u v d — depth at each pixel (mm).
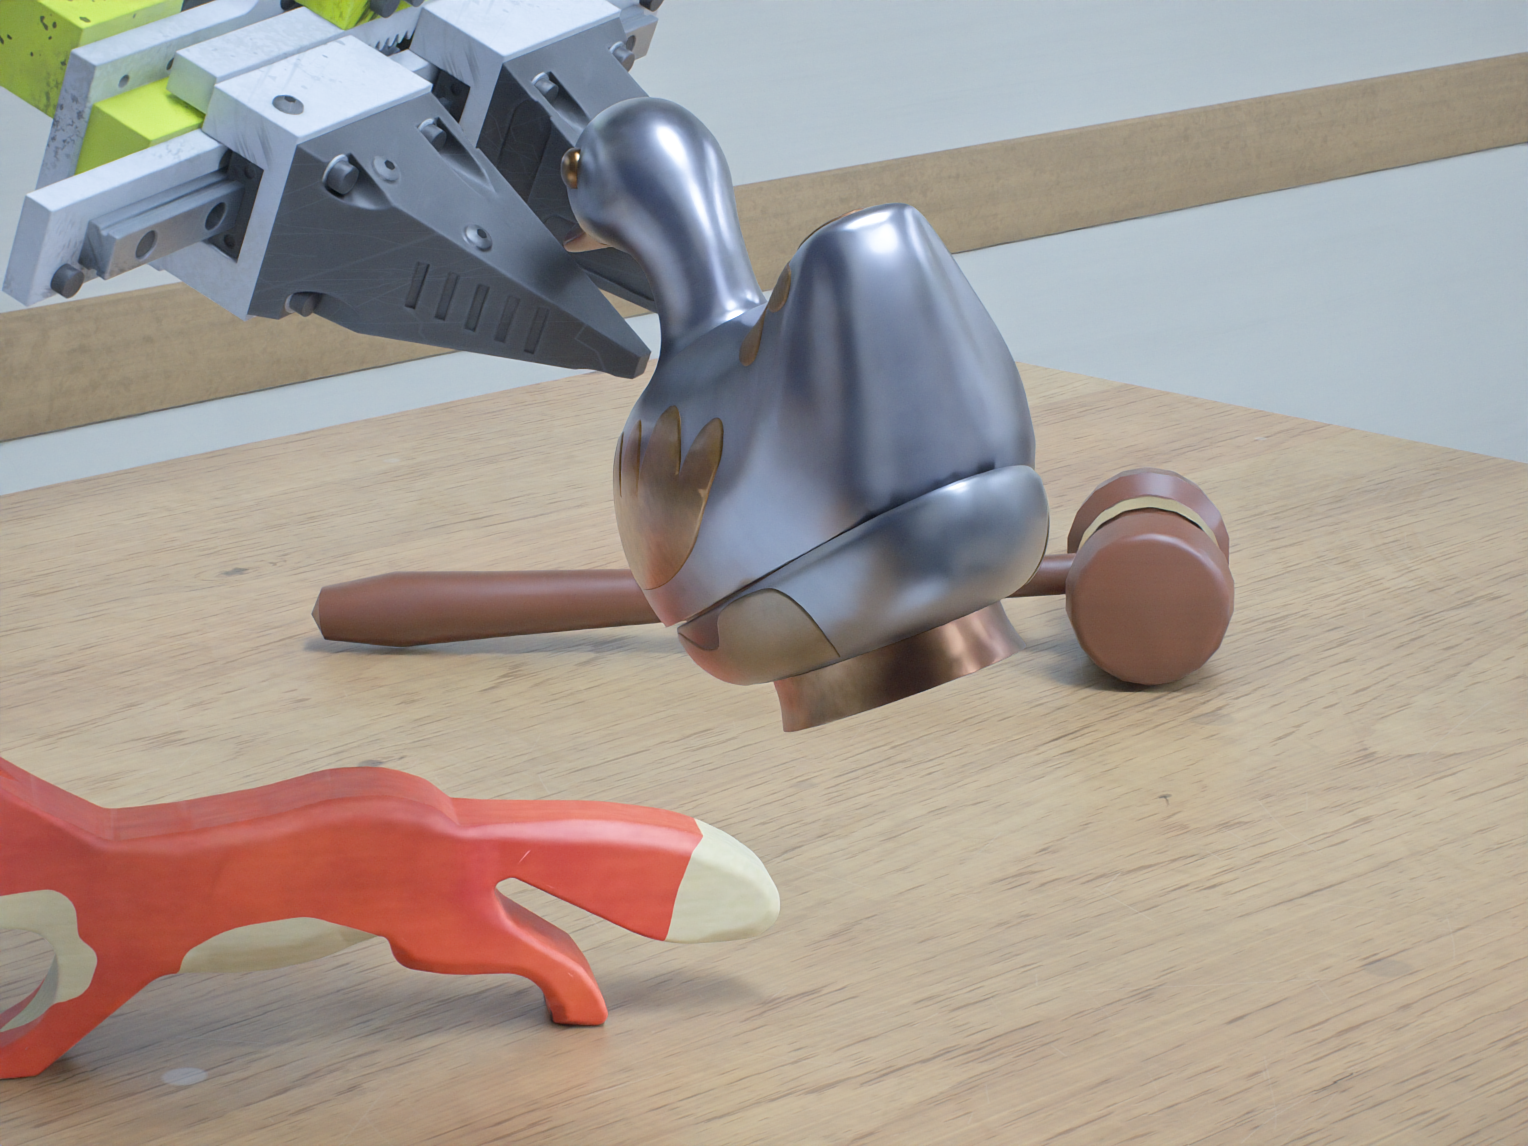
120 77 727
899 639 668
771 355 650
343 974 915
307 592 1231
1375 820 1010
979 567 654
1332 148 3471
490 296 738
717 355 674
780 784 1044
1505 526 1290
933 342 646
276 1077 856
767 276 3030
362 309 740
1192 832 1003
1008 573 661
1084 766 1056
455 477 1372
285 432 2749
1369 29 3486
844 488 650
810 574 658
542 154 777
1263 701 1109
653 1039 874
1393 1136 818
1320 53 3445
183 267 744
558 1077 854
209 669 1153
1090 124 3258
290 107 726
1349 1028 875
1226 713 1099
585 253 780
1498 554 1257
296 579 1246
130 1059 867
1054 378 1510
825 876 975
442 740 1084
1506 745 1068
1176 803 1025
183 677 1145
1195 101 3343
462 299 739
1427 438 3656
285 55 743
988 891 963
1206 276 3396
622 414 1461
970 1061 860
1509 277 3697
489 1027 882
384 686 1134
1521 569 1240
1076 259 3278
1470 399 3691
